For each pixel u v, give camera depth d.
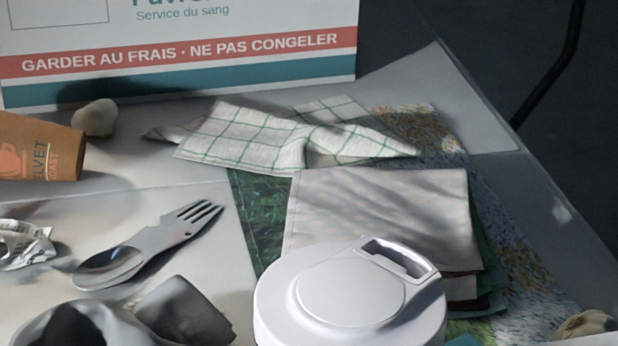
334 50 1.068
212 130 0.989
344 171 0.890
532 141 2.121
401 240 0.813
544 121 2.197
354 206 0.855
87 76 1.009
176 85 1.041
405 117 1.028
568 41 1.897
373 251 0.693
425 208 0.855
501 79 2.367
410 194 0.872
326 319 0.613
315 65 1.072
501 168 0.948
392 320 0.616
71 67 0.999
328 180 0.885
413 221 0.837
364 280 0.647
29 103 1.009
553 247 0.842
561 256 0.832
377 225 0.830
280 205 0.884
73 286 0.783
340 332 0.606
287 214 0.854
